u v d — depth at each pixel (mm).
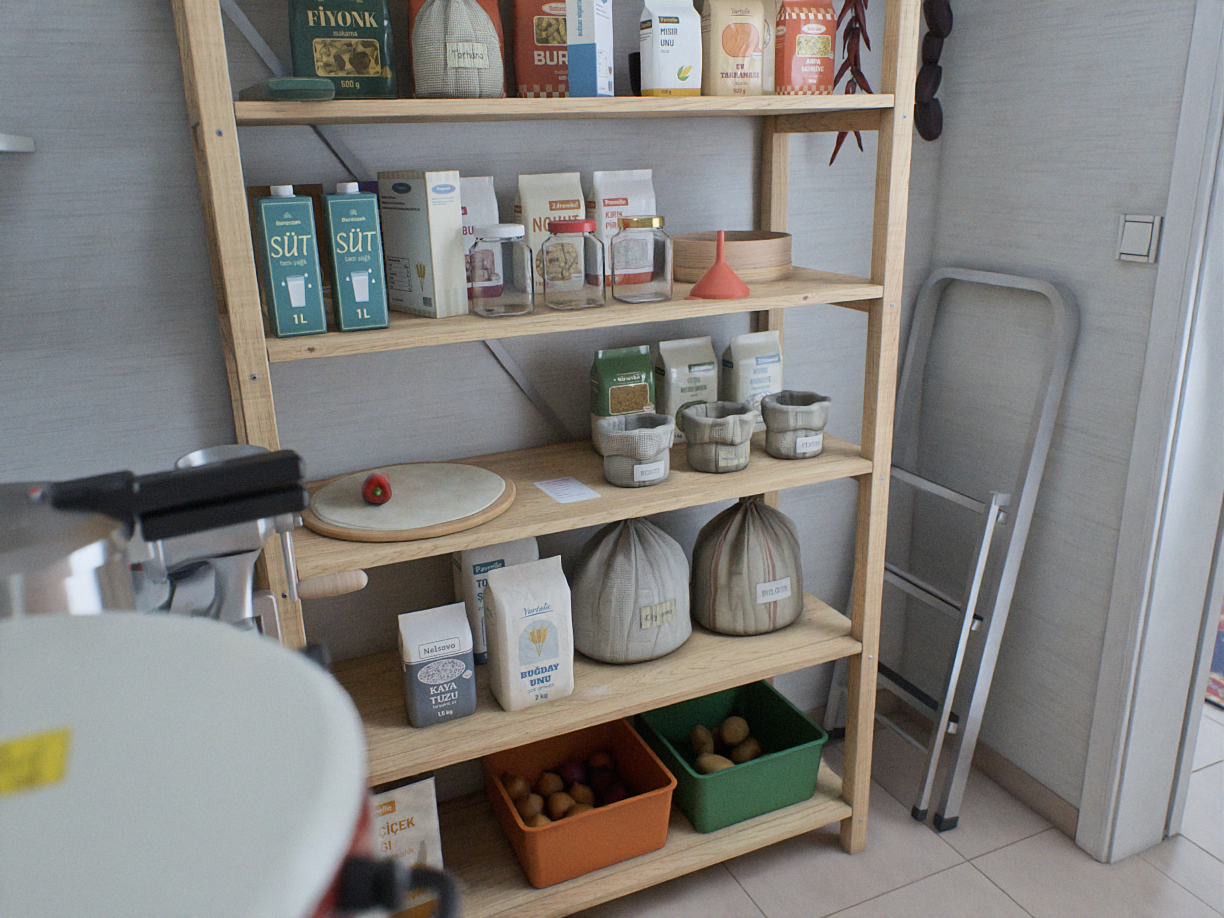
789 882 1982
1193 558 1835
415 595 1923
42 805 429
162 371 1627
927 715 2116
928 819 2152
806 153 2009
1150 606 1825
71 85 1469
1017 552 1965
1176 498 1766
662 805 1868
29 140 1416
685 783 1951
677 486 1687
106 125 1500
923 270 2213
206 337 1640
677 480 1717
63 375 1569
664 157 1885
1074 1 1782
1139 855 2027
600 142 1825
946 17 1922
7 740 476
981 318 2102
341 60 1504
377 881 424
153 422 1643
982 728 2290
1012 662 2170
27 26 1427
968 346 2149
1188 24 1596
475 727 1659
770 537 1913
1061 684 2050
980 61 2001
